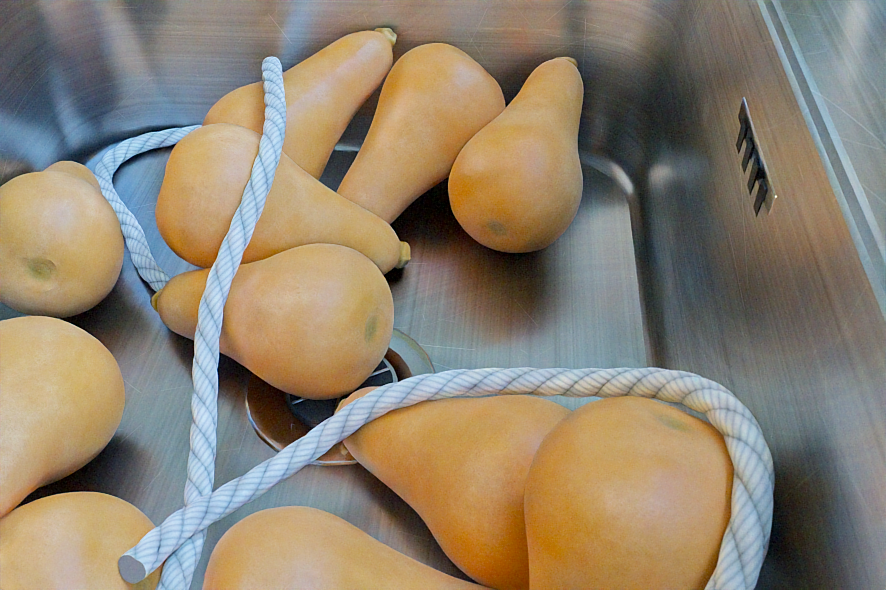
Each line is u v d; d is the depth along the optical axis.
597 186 0.495
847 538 0.196
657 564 0.216
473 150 0.415
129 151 0.515
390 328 0.373
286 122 0.439
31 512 0.268
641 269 0.441
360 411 0.323
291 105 0.443
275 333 0.339
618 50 0.471
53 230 0.380
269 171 0.377
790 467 0.233
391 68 0.496
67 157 0.498
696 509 0.217
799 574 0.220
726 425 0.231
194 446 0.333
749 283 0.281
